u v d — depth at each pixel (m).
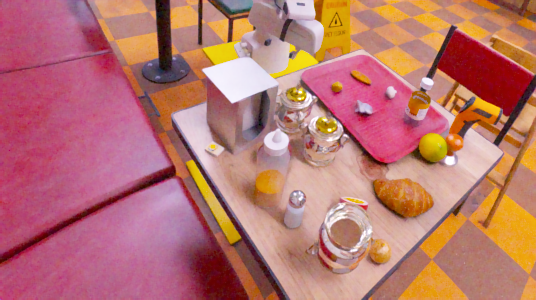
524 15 4.276
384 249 0.640
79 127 1.093
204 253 0.856
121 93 1.254
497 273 1.418
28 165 0.978
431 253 1.437
